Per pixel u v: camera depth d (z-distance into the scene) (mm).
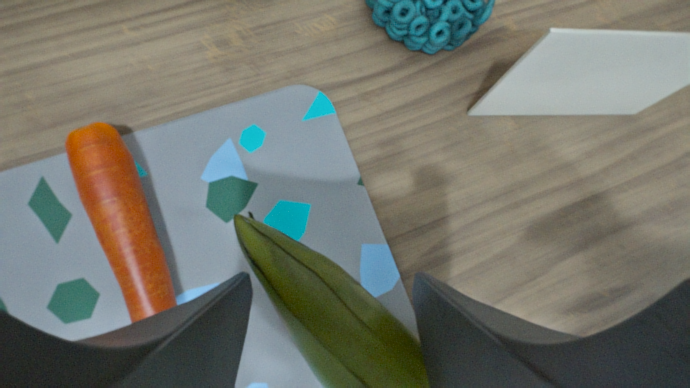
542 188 281
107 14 247
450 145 274
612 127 297
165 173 239
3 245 220
